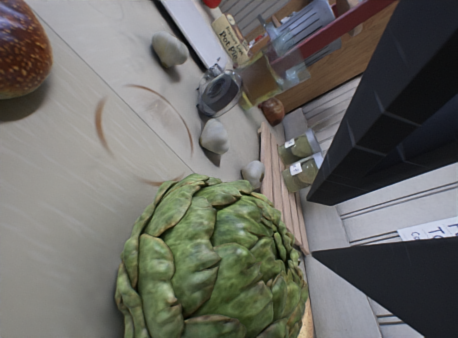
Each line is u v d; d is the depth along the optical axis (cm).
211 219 11.3
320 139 76.9
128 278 11.8
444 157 5.2
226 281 10.0
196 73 37.7
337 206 53.3
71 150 14.6
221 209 12.7
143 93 23.3
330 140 73.2
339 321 35.5
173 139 24.6
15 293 10.1
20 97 13.5
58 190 13.1
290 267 14.2
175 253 10.6
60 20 18.2
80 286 12.1
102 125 17.4
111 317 12.8
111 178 16.2
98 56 20.1
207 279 9.7
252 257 10.7
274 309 11.2
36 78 12.8
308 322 27.1
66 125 15.0
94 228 13.9
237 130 43.8
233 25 63.4
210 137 27.5
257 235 12.3
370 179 6.0
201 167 27.2
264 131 54.6
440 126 5.0
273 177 45.5
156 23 32.5
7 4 12.7
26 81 12.2
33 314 10.3
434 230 38.4
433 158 5.2
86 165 15.0
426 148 5.1
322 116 87.2
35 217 11.7
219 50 49.8
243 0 206.1
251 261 10.7
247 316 10.0
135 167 18.5
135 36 26.4
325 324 36.3
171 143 24.0
